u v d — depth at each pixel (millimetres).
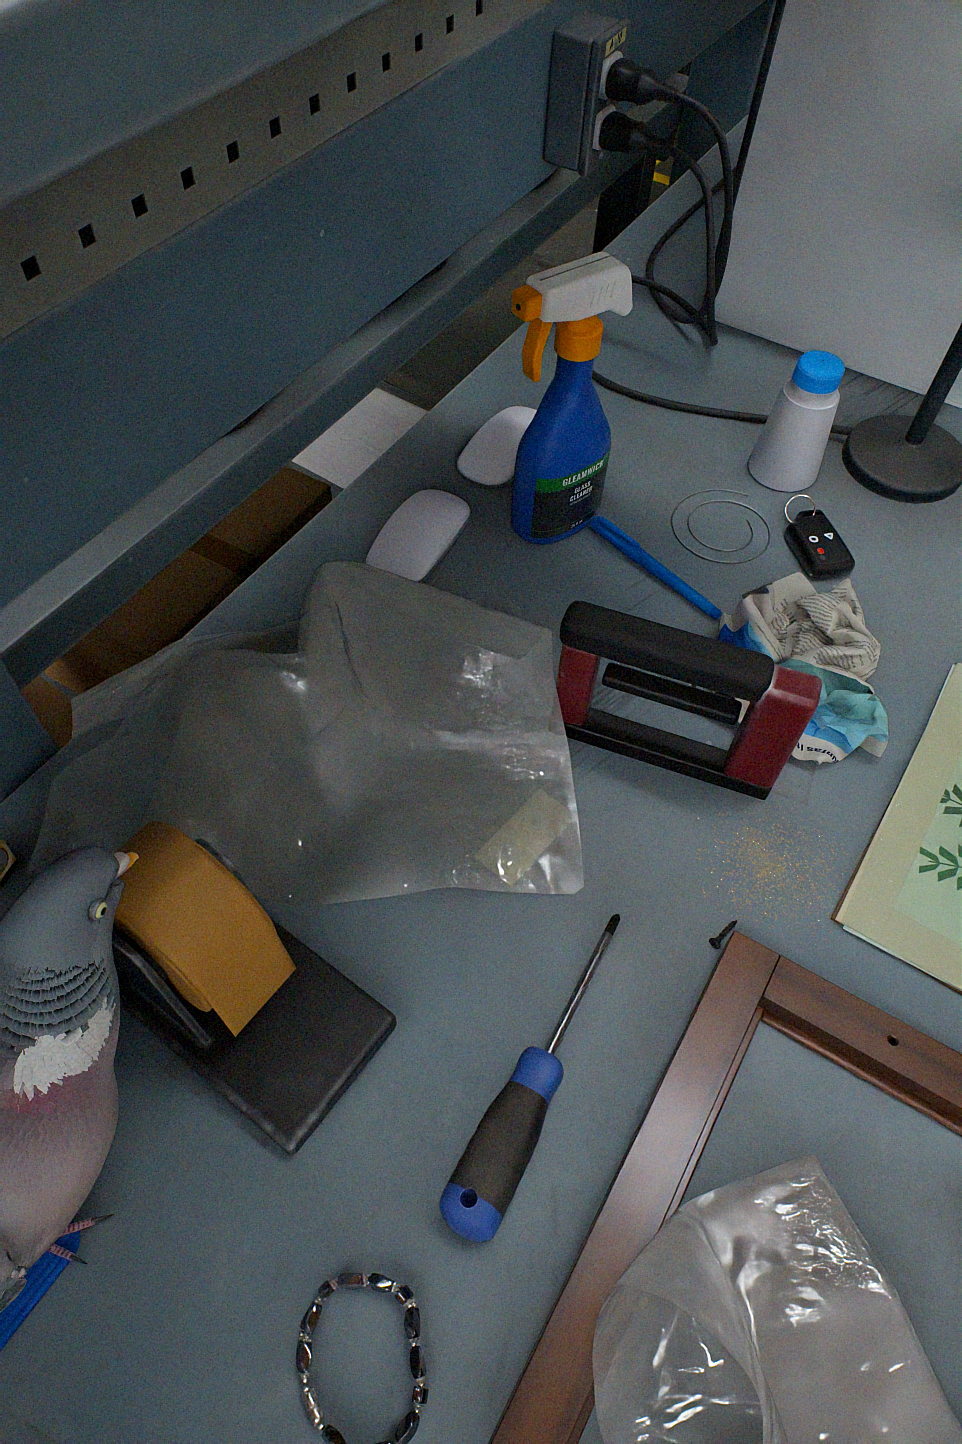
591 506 777
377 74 620
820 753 659
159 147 504
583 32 765
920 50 735
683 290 1010
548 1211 500
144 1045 543
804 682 563
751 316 954
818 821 640
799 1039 551
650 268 1019
